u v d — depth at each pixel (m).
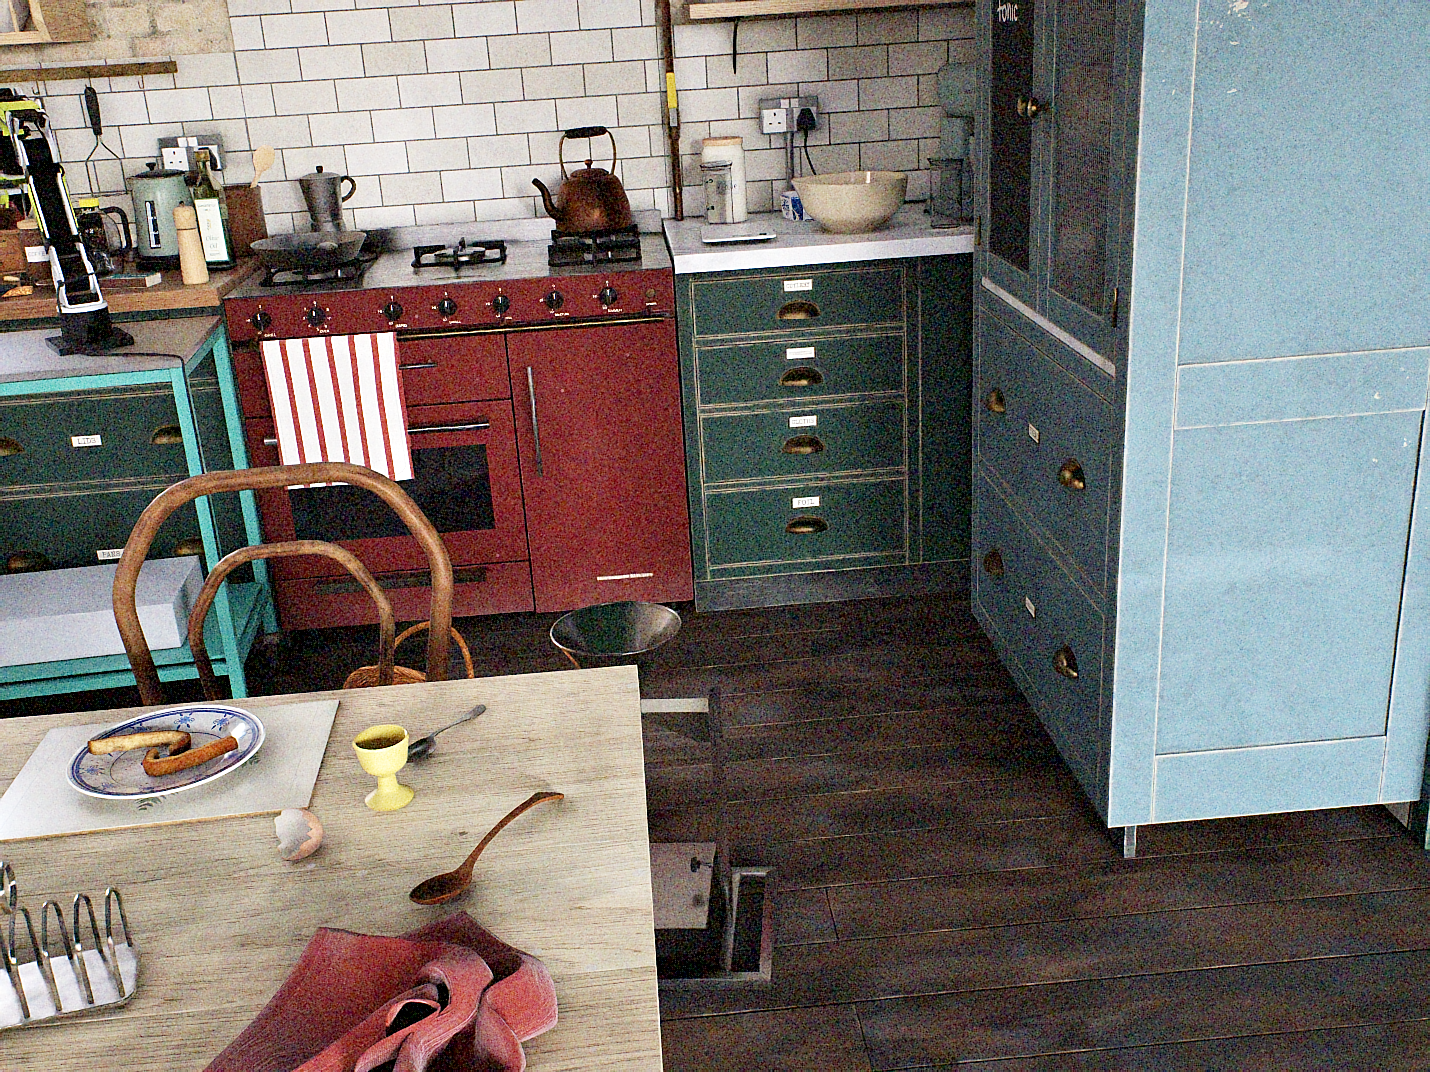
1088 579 2.402
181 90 3.550
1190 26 1.969
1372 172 2.064
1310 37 1.993
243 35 3.517
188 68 3.534
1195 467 2.200
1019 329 2.695
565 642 2.180
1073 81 2.302
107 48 3.520
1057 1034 2.058
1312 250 2.097
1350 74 2.014
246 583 3.326
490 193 3.687
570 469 3.342
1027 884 2.404
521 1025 0.958
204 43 3.531
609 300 3.192
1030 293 2.604
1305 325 2.135
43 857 1.233
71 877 1.201
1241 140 2.035
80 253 2.875
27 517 3.314
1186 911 2.310
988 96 2.784
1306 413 2.176
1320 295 2.121
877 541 3.487
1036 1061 2.009
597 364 3.261
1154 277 2.086
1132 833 2.444
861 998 2.155
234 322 3.178
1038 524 2.672
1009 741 2.864
